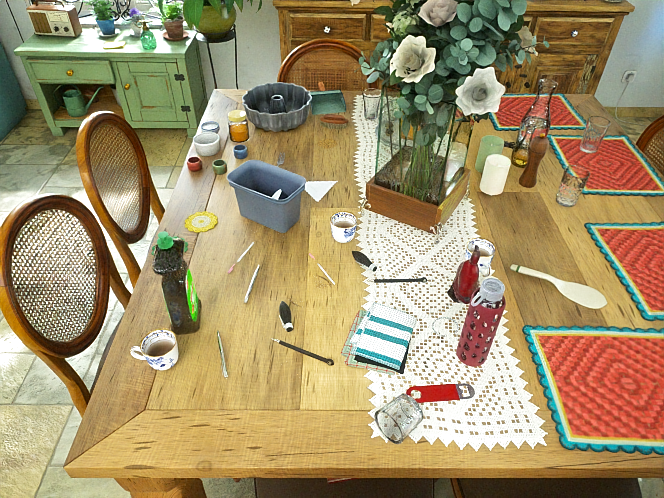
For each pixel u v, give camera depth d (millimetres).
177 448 983
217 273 1341
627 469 975
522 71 3058
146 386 1084
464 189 1541
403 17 1201
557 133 1933
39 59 3002
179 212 1530
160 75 3085
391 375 1113
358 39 2902
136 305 1252
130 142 1829
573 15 2844
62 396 1934
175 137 3384
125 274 2426
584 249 1439
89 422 1020
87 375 2005
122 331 1192
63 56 3007
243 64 3448
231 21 2749
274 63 3445
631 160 1791
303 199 1591
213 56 3409
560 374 1121
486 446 997
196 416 1034
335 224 1448
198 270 1348
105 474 971
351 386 1093
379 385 1093
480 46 1141
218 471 966
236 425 1021
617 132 1946
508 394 1085
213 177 1671
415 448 992
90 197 1511
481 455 984
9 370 2016
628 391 1093
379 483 1250
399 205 1440
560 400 1072
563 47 2964
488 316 1014
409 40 1118
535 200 1609
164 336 1122
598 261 1403
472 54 1043
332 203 1579
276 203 1365
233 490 1686
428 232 1482
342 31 2871
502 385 1099
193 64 3237
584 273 1366
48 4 3316
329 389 1087
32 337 1211
